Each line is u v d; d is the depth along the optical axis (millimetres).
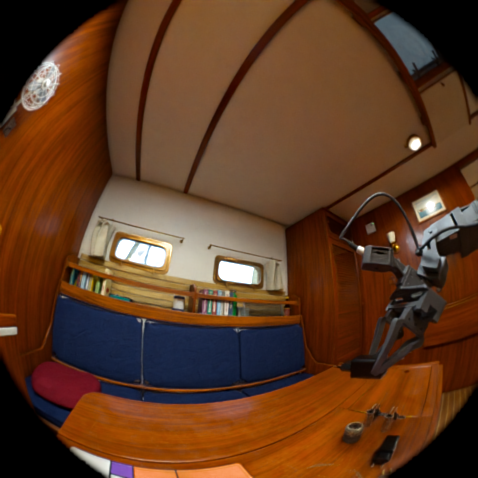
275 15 231
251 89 657
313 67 482
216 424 240
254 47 415
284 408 323
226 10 208
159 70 483
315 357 1163
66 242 664
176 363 778
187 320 974
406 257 1106
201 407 313
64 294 590
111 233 1017
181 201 1475
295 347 1222
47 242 452
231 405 346
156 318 879
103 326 649
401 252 1167
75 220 744
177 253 1311
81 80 226
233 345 1012
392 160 900
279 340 1189
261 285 1587
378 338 171
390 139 742
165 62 447
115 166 1105
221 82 615
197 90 649
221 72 557
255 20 269
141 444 99
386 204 1388
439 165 695
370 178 1147
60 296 541
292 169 1214
